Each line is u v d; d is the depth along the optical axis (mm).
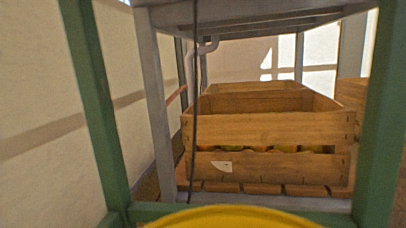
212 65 1454
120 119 732
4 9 381
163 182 535
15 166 392
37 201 431
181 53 1352
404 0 227
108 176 371
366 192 294
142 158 881
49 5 469
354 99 1195
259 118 501
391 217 554
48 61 463
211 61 1448
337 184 511
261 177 542
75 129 528
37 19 441
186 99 1434
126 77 781
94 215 587
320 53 1310
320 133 484
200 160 562
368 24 1198
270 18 595
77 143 536
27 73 418
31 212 419
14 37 396
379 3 254
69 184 509
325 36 1279
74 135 527
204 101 804
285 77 1393
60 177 485
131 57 822
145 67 459
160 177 532
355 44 1214
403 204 595
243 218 256
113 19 711
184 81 1401
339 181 507
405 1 227
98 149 358
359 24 1184
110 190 379
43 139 445
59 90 488
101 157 362
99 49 335
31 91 425
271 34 1028
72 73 526
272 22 792
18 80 401
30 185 418
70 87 519
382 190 288
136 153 837
